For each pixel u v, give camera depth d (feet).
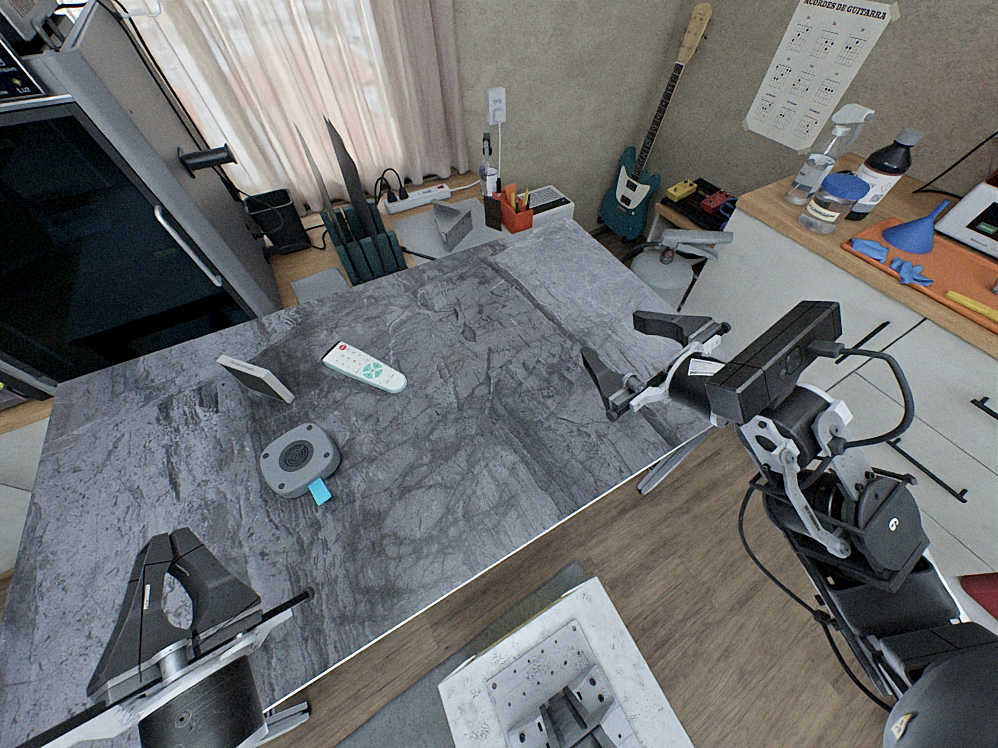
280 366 2.504
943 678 0.560
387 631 1.634
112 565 1.778
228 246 2.609
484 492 2.007
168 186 2.170
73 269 2.344
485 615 3.639
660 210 5.488
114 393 2.362
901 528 0.855
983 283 2.818
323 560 1.800
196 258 2.380
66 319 3.079
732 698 3.289
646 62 5.507
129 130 1.944
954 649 0.682
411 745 3.080
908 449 3.225
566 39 4.674
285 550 1.825
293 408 2.309
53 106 1.733
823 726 3.186
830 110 4.198
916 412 3.061
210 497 1.975
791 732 3.161
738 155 5.276
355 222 4.001
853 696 3.305
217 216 2.690
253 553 1.815
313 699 3.256
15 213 2.717
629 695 2.155
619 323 2.779
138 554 0.884
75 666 1.551
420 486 2.023
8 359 2.335
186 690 0.733
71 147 2.759
